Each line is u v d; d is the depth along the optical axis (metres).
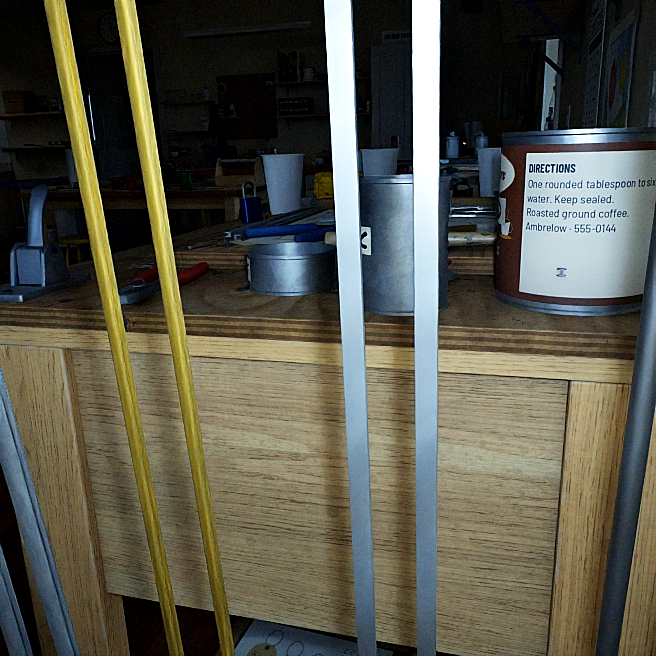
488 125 5.831
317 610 0.605
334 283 0.622
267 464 0.575
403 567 0.566
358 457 0.286
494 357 0.480
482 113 5.817
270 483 0.579
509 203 0.518
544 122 3.273
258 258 0.595
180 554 0.631
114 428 0.610
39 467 0.633
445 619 0.569
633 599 0.503
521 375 0.478
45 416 0.613
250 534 0.601
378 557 0.570
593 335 0.454
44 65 6.846
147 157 0.260
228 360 0.556
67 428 0.610
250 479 0.584
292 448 0.563
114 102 7.314
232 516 0.601
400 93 5.629
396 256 0.500
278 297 0.590
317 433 0.552
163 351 0.557
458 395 0.508
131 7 0.244
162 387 0.582
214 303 0.574
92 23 6.572
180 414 0.585
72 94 0.254
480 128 5.502
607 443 0.475
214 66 6.357
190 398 0.303
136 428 0.310
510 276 0.528
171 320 0.288
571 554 0.507
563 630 0.528
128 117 7.602
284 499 0.580
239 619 1.250
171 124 6.646
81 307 0.574
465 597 0.558
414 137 0.231
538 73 4.175
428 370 0.266
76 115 0.257
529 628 0.549
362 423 0.278
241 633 1.214
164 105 6.602
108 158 7.256
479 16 5.606
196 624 1.415
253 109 6.344
